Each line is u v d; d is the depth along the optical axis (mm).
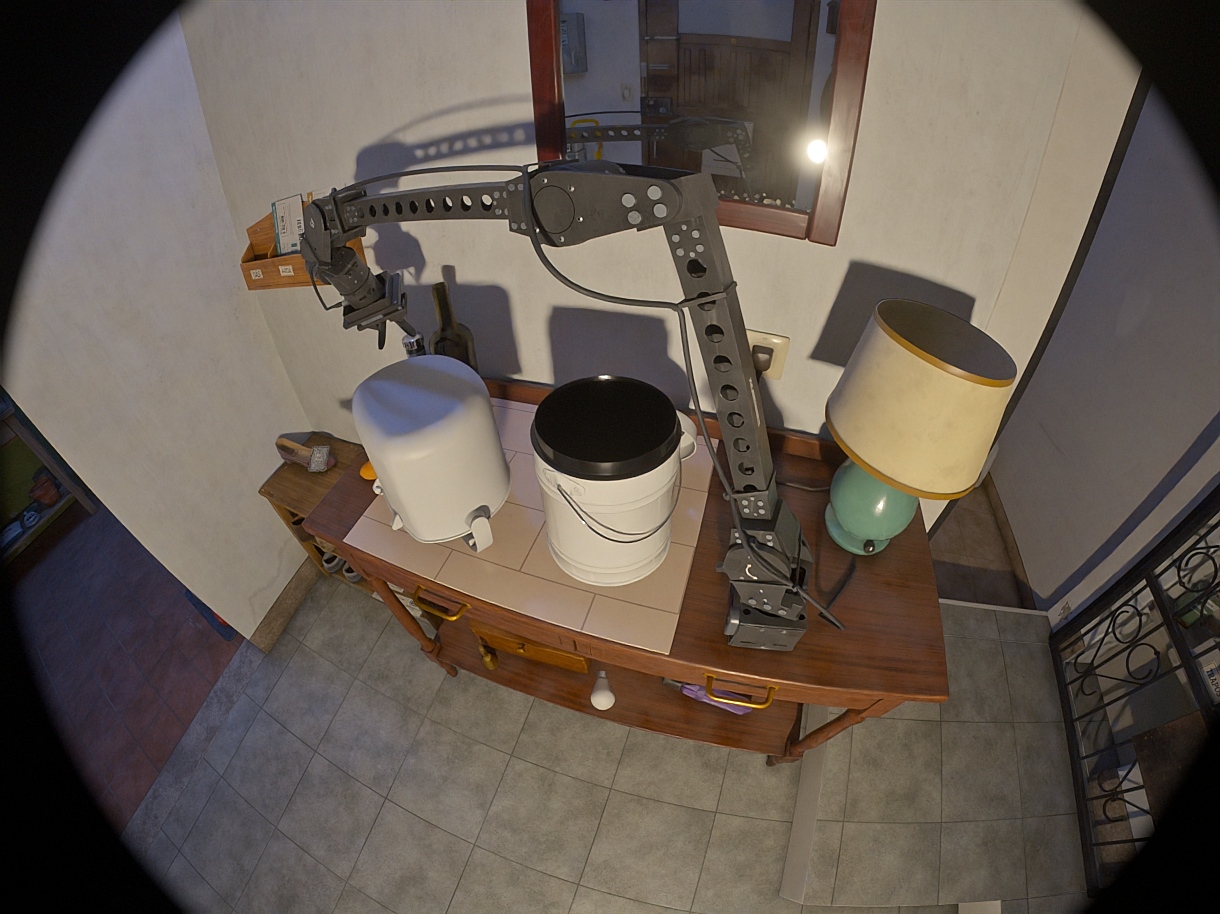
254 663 1103
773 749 905
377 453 434
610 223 284
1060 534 1202
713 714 984
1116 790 515
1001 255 470
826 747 907
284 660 1143
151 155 494
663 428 572
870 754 875
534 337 829
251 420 1043
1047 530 1291
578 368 851
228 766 813
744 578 466
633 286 707
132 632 1040
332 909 601
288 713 1007
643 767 1035
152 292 623
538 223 306
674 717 981
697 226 284
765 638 507
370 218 406
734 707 962
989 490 1806
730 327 324
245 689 1025
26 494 1181
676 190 252
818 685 488
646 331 758
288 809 778
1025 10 238
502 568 614
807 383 734
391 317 595
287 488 1102
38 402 403
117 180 444
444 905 682
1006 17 255
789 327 677
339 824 790
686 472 769
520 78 497
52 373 424
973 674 997
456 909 680
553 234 308
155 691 905
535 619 560
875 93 396
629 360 808
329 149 620
